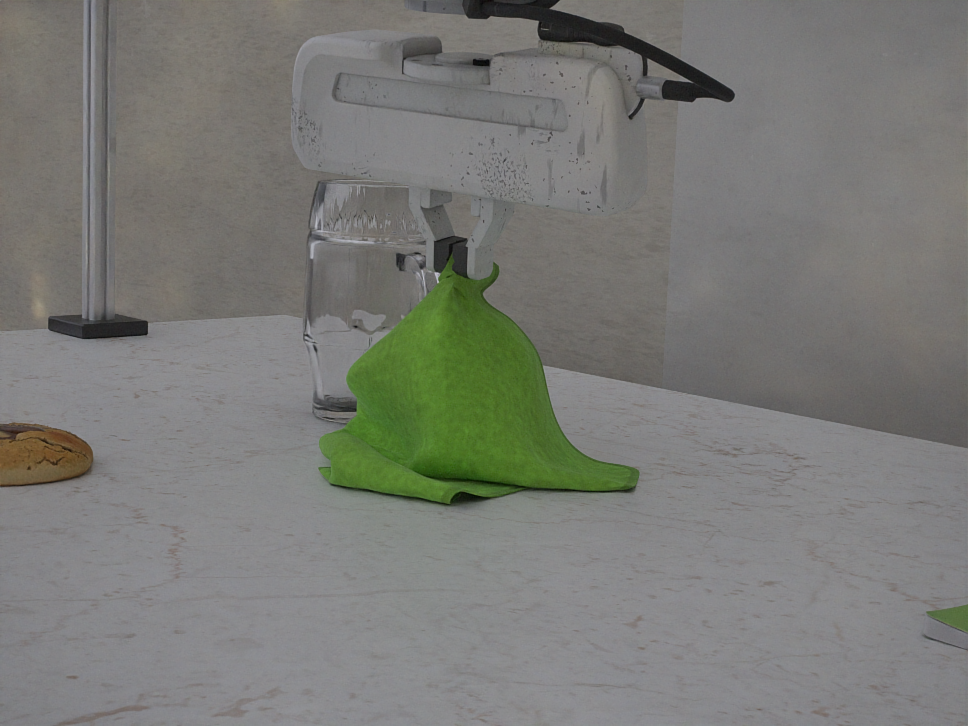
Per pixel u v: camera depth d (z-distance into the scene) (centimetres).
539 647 59.4
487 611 63.5
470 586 66.8
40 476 81.3
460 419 84.0
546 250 144.2
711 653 59.5
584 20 73.4
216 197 179.7
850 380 122.5
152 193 188.8
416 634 60.3
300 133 89.2
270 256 173.3
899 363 119.3
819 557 73.5
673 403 113.0
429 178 85.5
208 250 181.5
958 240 115.2
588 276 140.8
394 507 79.7
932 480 91.0
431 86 84.4
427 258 87.9
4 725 49.9
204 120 180.3
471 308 87.5
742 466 92.7
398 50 84.6
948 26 114.6
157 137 187.2
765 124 126.4
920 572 71.7
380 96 86.3
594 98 79.1
